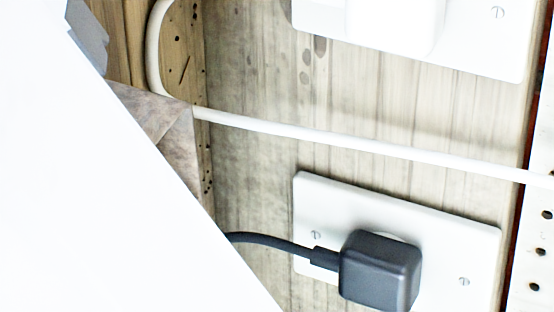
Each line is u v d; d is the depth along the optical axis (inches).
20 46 4.01
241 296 4.81
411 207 22.81
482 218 22.47
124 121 4.62
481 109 20.95
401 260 22.63
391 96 21.68
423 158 21.33
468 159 21.09
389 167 22.76
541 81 22.55
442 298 23.72
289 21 21.65
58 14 5.89
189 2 21.72
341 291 23.52
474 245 22.47
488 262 22.57
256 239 24.08
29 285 2.21
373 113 22.12
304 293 26.13
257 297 5.01
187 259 4.43
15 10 4.15
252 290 5.00
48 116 3.90
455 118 21.33
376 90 21.76
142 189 4.38
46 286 2.26
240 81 23.15
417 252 22.86
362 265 22.78
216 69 23.25
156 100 17.69
